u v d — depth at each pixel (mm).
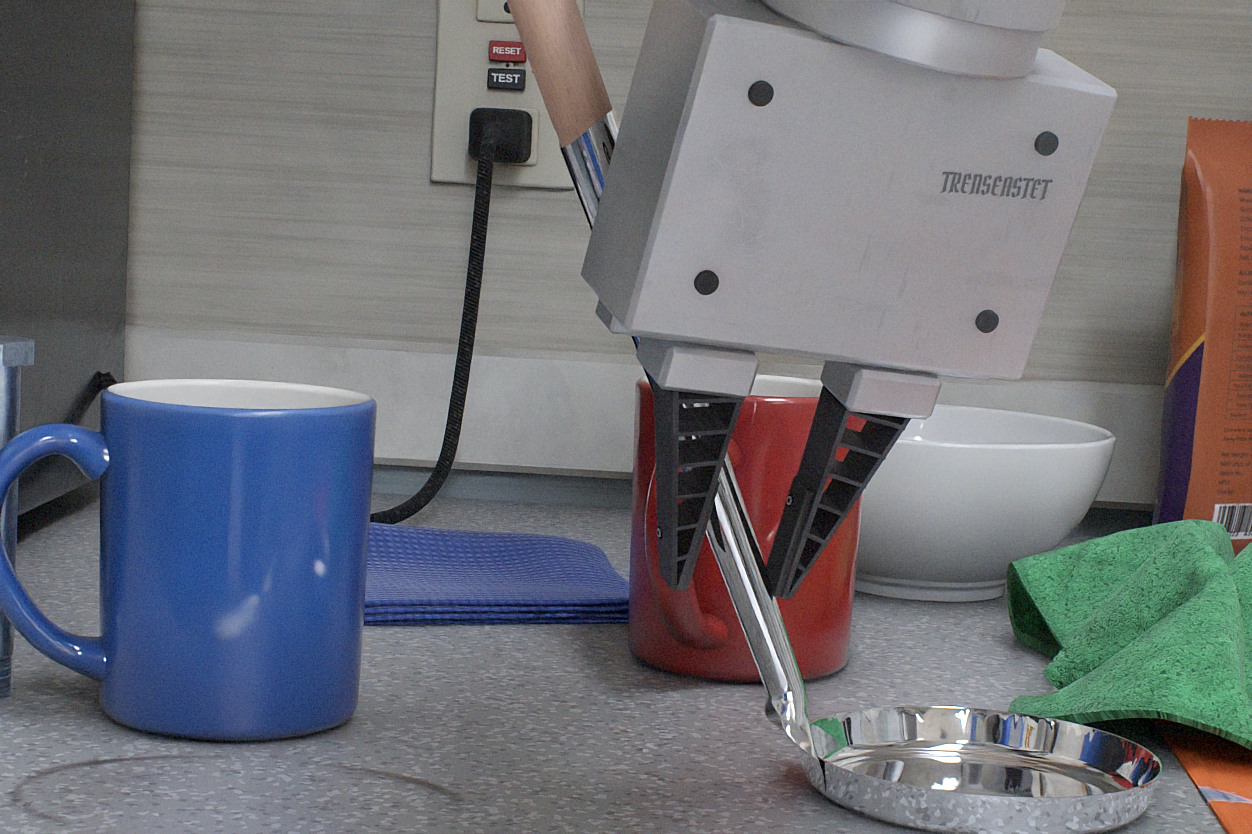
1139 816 650
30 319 959
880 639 874
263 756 663
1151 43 1126
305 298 1162
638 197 575
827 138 570
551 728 713
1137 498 1138
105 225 1059
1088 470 937
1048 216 601
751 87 557
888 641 871
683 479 623
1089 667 774
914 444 909
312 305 1163
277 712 675
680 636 772
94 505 1083
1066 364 1145
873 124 573
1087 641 778
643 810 629
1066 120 591
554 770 665
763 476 774
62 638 686
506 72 1135
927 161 582
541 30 609
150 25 1152
